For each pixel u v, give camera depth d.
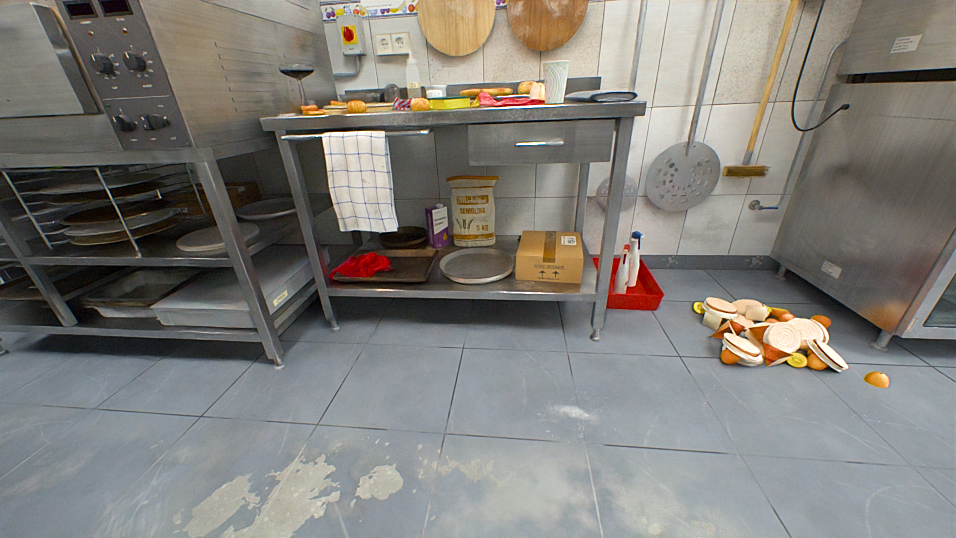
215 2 1.022
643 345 1.402
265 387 1.285
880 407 1.091
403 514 0.871
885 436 1.002
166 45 0.881
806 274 1.598
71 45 0.879
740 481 0.907
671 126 1.657
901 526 0.801
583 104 1.034
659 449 0.998
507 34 1.569
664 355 1.344
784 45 1.433
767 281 1.807
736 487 0.894
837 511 0.835
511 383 1.250
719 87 1.567
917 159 1.162
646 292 1.754
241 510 0.897
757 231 1.826
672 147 1.651
